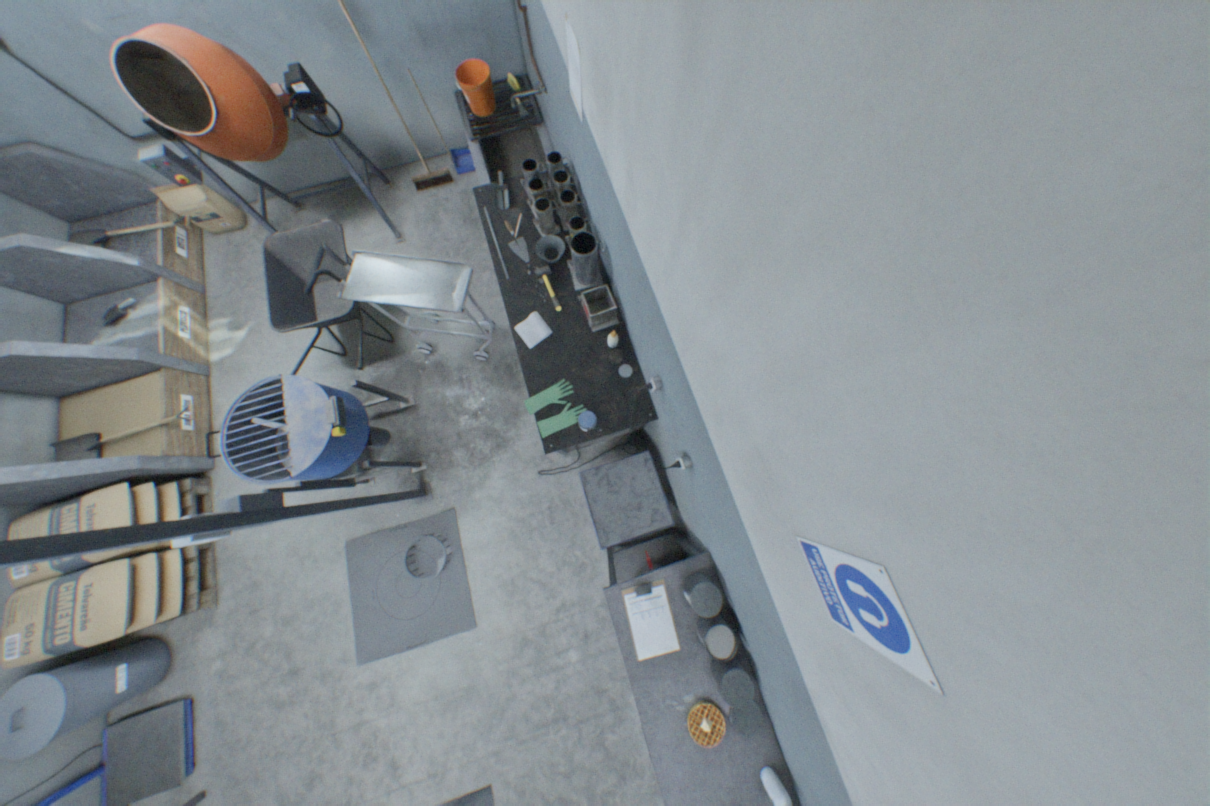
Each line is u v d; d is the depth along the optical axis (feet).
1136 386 0.801
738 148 1.909
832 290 1.572
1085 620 1.027
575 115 5.459
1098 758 1.101
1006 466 1.107
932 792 1.942
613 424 6.153
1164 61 0.652
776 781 4.538
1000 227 0.949
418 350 9.297
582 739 7.253
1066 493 0.982
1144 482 0.833
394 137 9.939
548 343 6.519
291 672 7.573
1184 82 0.640
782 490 2.580
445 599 7.855
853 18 1.150
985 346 1.065
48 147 7.907
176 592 7.297
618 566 7.481
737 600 4.721
